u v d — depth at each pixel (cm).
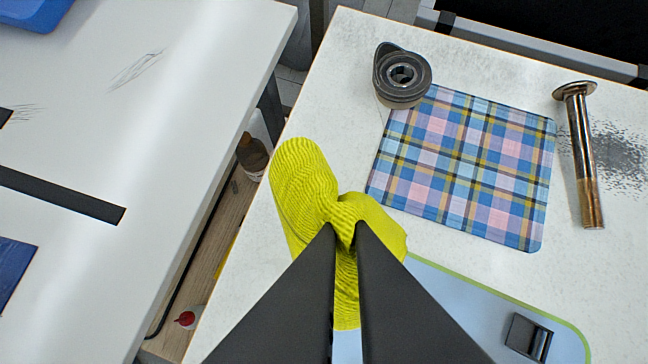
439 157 35.8
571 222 34.0
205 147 36.2
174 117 37.4
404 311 7.6
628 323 30.9
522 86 39.3
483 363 6.2
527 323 29.9
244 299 31.2
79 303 30.9
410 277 9.0
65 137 36.4
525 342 29.4
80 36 40.8
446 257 32.7
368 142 36.6
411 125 37.0
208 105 37.9
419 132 36.7
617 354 30.1
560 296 31.6
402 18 139.3
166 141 36.4
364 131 37.1
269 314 7.6
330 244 11.1
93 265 32.0
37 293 31.1
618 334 30.6
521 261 32.6
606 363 29.8
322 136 36.8
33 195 34.2
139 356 97.0
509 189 34.7
